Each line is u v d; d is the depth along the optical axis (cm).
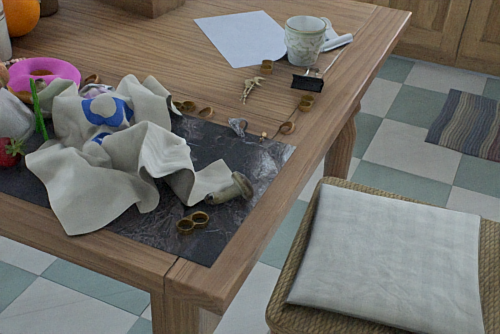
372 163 210.6
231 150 82.9
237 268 65.4
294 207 189.9
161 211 72.1
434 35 258.8
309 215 118.6
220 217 71.7
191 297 63.9
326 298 98.7
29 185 75.1
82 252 68.0
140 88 81.6
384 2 260.3
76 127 77.8
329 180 127.9
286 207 75.3
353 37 114.5
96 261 67.7
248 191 72.2
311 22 104.8
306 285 100.9
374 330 97.2
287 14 121.7
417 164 211.4
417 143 221.9
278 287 103.3
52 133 84.2
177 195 73.7
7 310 154.0
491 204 195.6
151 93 82.6
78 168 70.2
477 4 245.6
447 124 231.9
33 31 109.8
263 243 70.1
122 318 152.9
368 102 244.3
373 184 201.1
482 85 259.2
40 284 160.9
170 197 74.3
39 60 92.8
